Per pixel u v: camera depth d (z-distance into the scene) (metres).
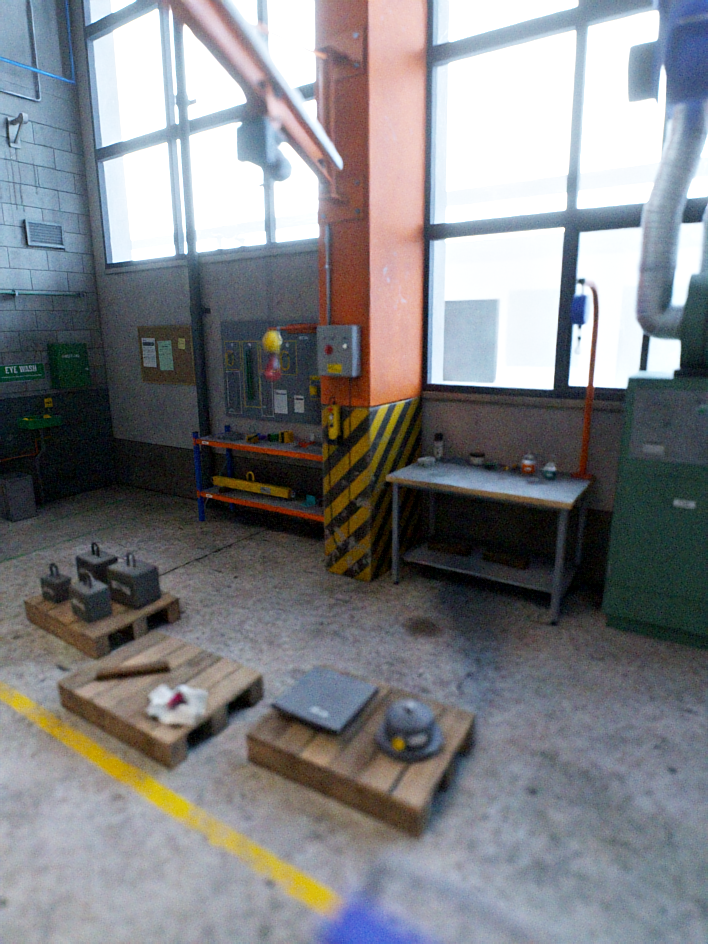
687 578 3.107
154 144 5.404
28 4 5.294
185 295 5.581
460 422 4.282
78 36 5.644
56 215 5.826
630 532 3.223
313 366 4.894
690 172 2.876
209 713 2.511
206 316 5.485
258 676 2.776
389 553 4.283
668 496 3.074
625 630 3.394
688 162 2.856
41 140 5.592
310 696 2.503
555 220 3.607
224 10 1.605
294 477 5.307
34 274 5.726
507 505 4.218
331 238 3.650
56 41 5.563
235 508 5.838
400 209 3.779
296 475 5.288
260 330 5.130
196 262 5.288
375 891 0.943
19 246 5.566
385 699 2.585
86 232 6.122
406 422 4.238
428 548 4.219
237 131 2.066
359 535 4.056
